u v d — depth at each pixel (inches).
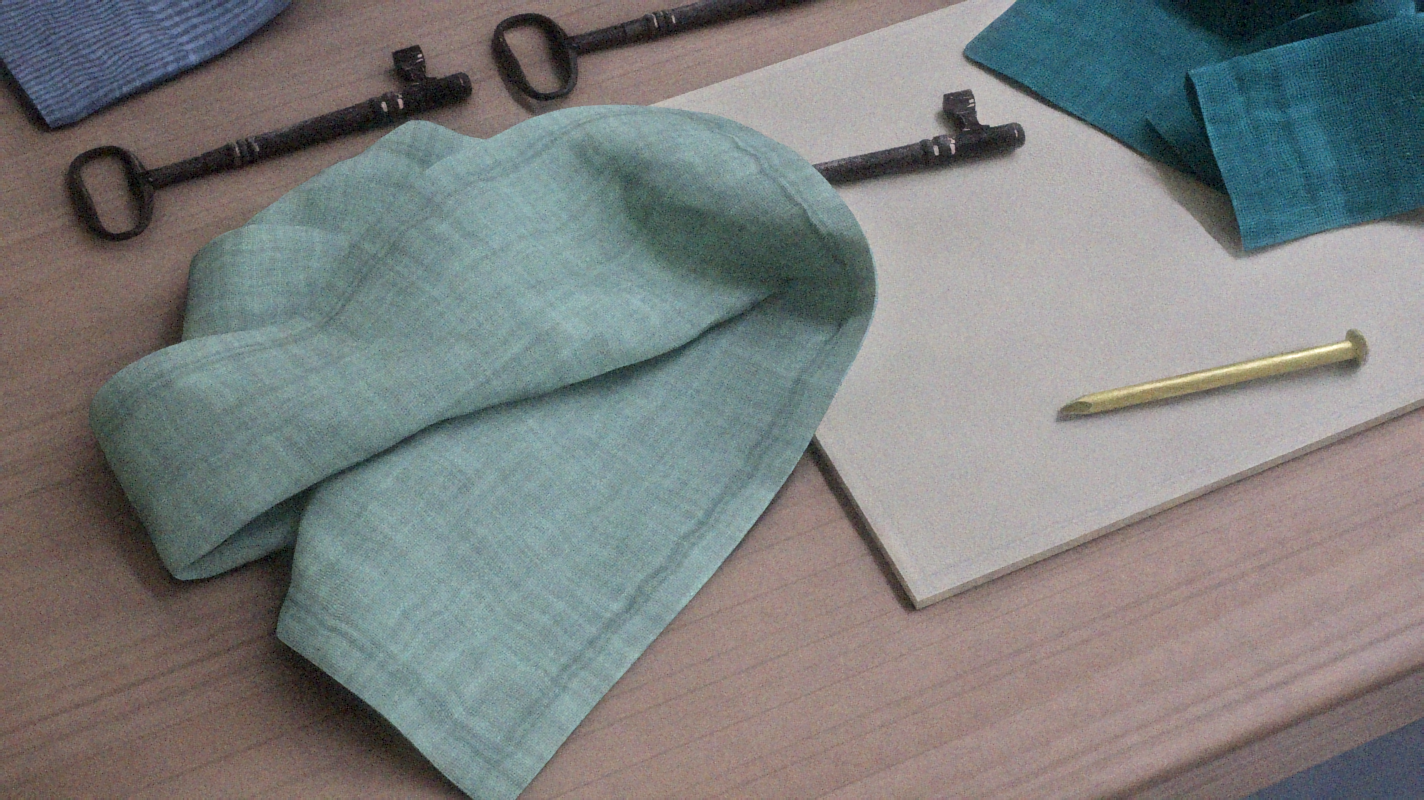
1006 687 19.52
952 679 19.57
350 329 20.88
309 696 19.49
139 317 22.04
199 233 22.69
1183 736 19.22
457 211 21.41
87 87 23.67
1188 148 22.85
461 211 21.42
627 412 21.24
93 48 24.02
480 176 21.88
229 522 19.85
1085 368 21.42
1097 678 19.57
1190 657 19.69
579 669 19.58
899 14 24.55
